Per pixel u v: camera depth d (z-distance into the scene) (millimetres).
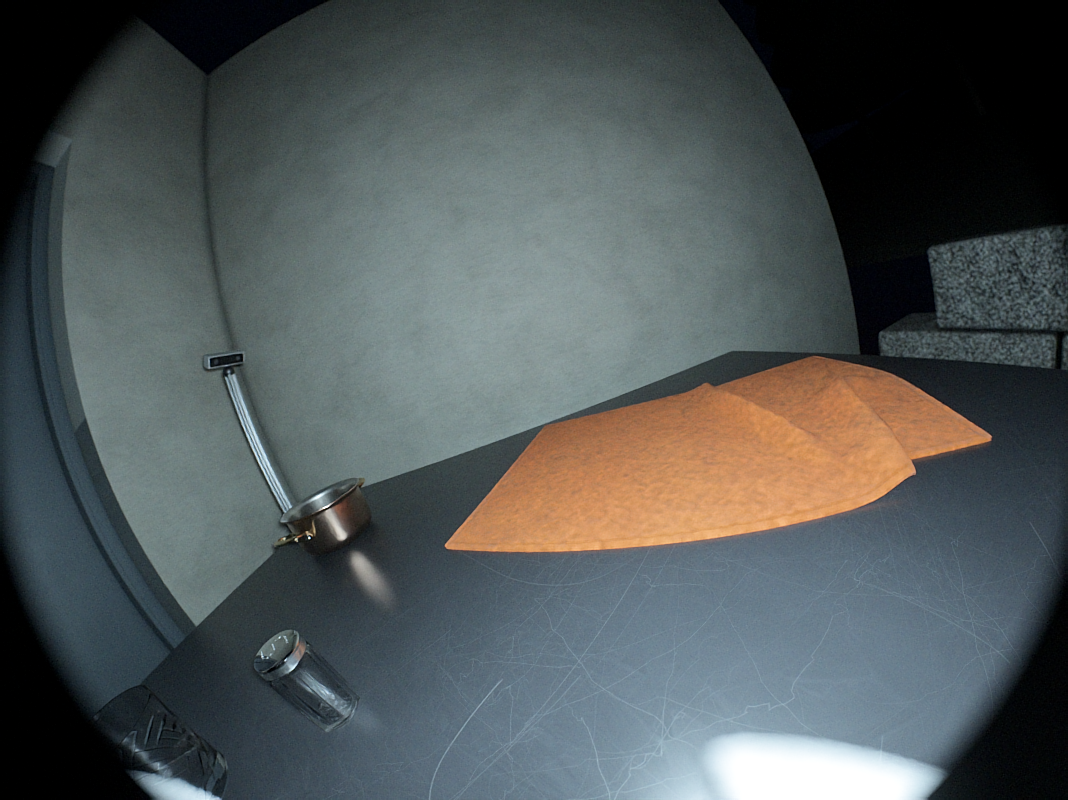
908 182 981
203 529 490
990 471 93
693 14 670
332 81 641
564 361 877
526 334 856
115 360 344
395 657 189
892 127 2213
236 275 732
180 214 547
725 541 210
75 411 246
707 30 690
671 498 294
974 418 138
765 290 893
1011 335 276
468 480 564
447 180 761
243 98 591
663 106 759
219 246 702
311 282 771
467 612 230
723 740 79
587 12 661
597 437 547
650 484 336
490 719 127
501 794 80
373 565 346
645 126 771
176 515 428
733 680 107
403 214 767
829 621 106
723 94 756
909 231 757
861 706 57
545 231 812
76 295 234
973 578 60
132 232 376
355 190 737
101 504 281
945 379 210
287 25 533
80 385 248
